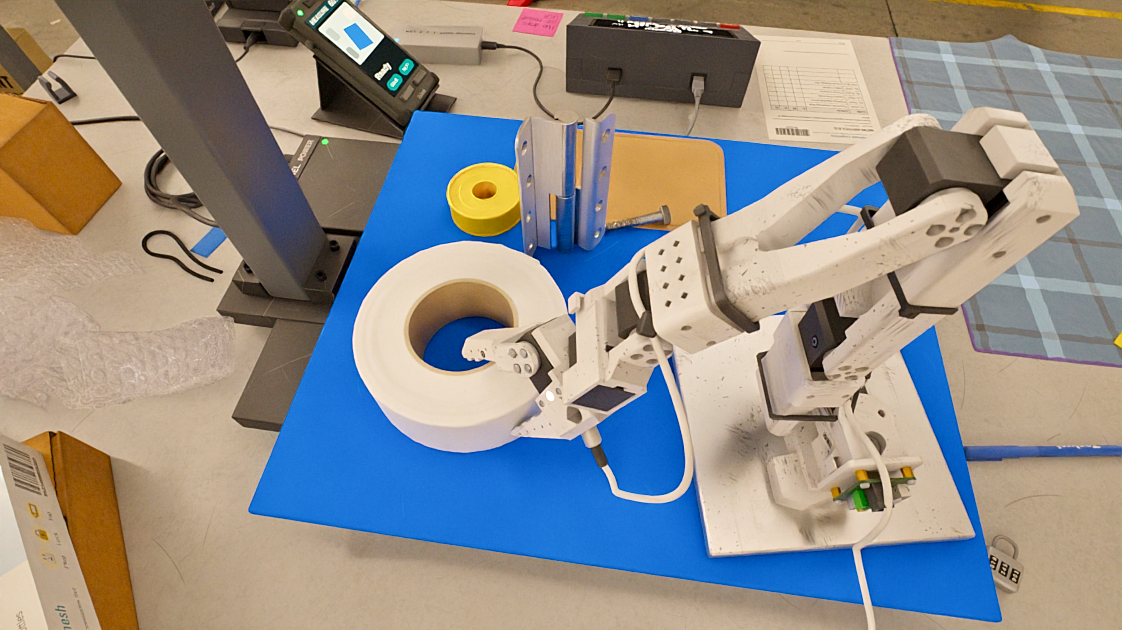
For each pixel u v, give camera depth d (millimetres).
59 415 499
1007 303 564
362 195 577
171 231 611
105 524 430
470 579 431
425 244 529
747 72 672
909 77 756
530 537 392
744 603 423
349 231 555
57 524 381
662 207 529
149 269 584
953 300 247
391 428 434
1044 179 198
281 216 454
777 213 254
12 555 335
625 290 297
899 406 431
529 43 793
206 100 357
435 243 529
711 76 683
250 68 762
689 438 278
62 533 379
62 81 714
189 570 433
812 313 320
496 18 825
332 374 458
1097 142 691
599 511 402
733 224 266
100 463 460
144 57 313
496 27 813
